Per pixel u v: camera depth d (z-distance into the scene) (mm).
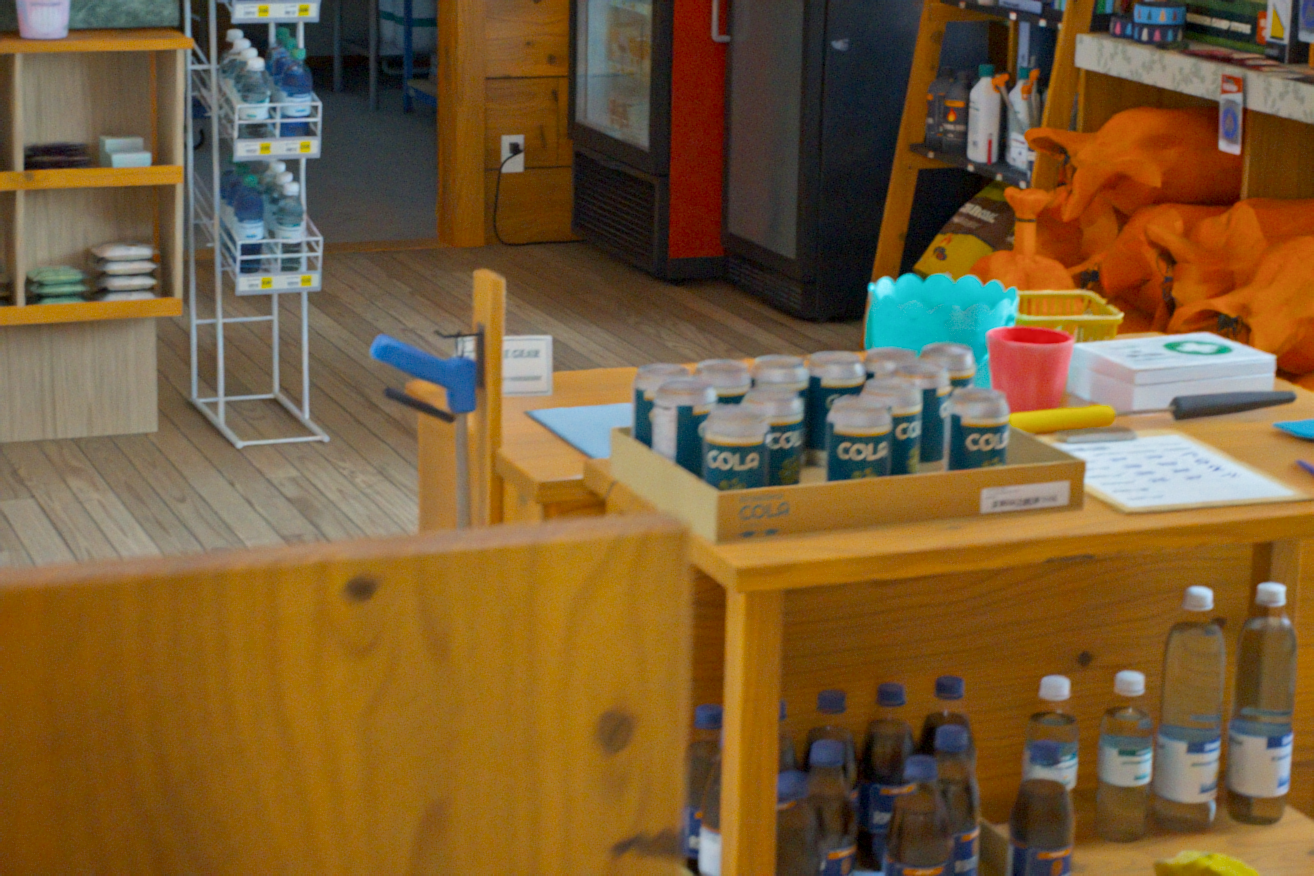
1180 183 6539
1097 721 3636
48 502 6099
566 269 8701
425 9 11972
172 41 6259
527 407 3600
